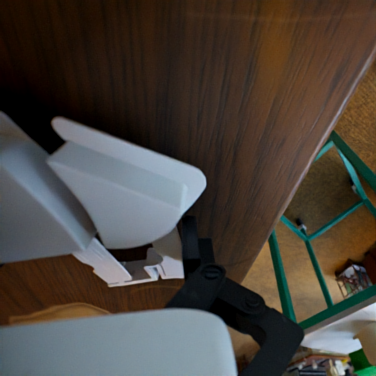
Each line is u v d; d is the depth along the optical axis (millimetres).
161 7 60
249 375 65
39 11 56
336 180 1096
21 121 72
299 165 108
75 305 156
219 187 108
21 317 152
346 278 1703
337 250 1599
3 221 64
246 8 64
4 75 64
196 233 96
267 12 66
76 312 162
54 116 73
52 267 124
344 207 1262
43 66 64
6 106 69
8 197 60
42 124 74
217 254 147
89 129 65
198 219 120
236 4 63
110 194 67
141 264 132
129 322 52
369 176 556
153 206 72
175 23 63
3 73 63
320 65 79
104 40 63
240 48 70
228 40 68
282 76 79
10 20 57
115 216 72
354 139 945
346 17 70
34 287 133
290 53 74
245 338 2678
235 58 72
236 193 113
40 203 63
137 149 72
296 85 82
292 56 75
